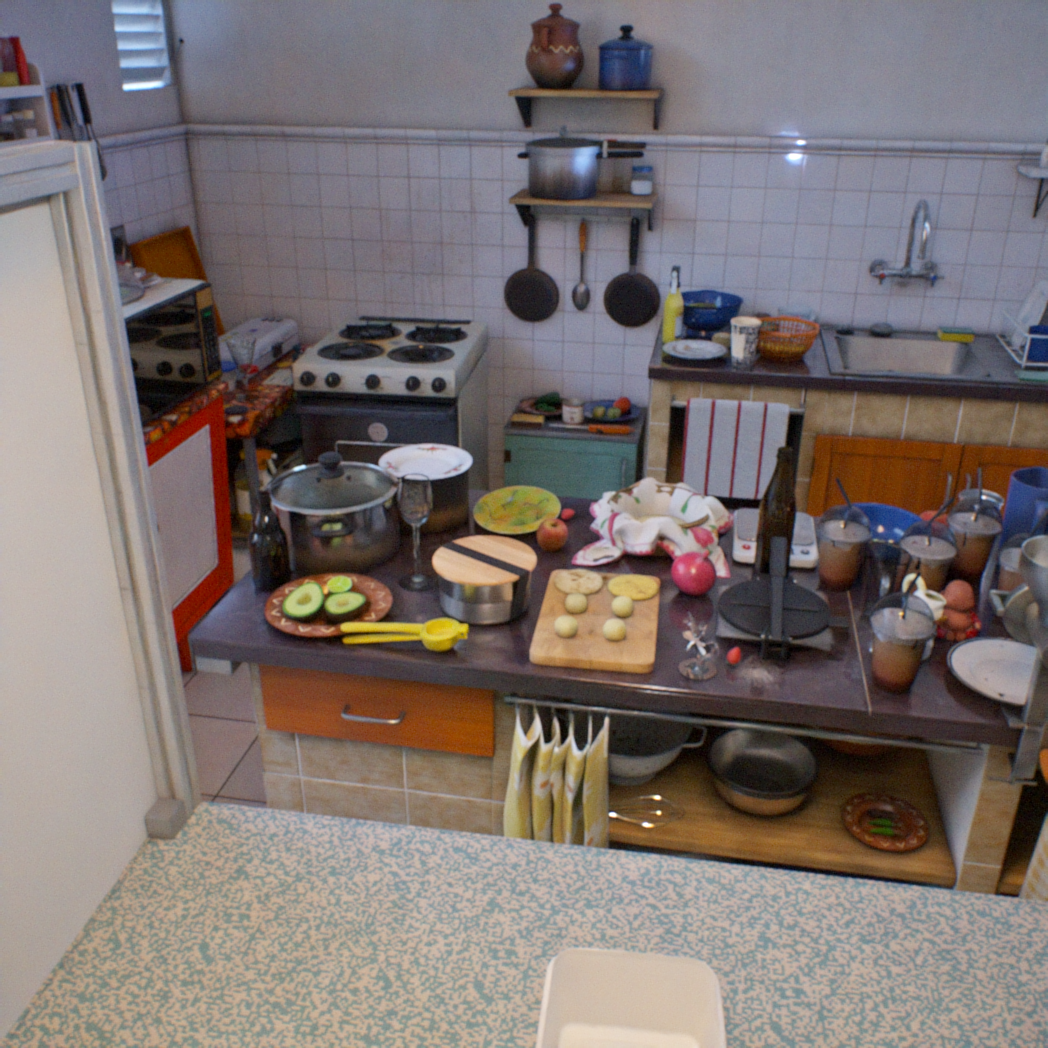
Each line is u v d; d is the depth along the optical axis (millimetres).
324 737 1870
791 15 3207
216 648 1753
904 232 3400
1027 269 3380
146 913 1260
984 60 3164
